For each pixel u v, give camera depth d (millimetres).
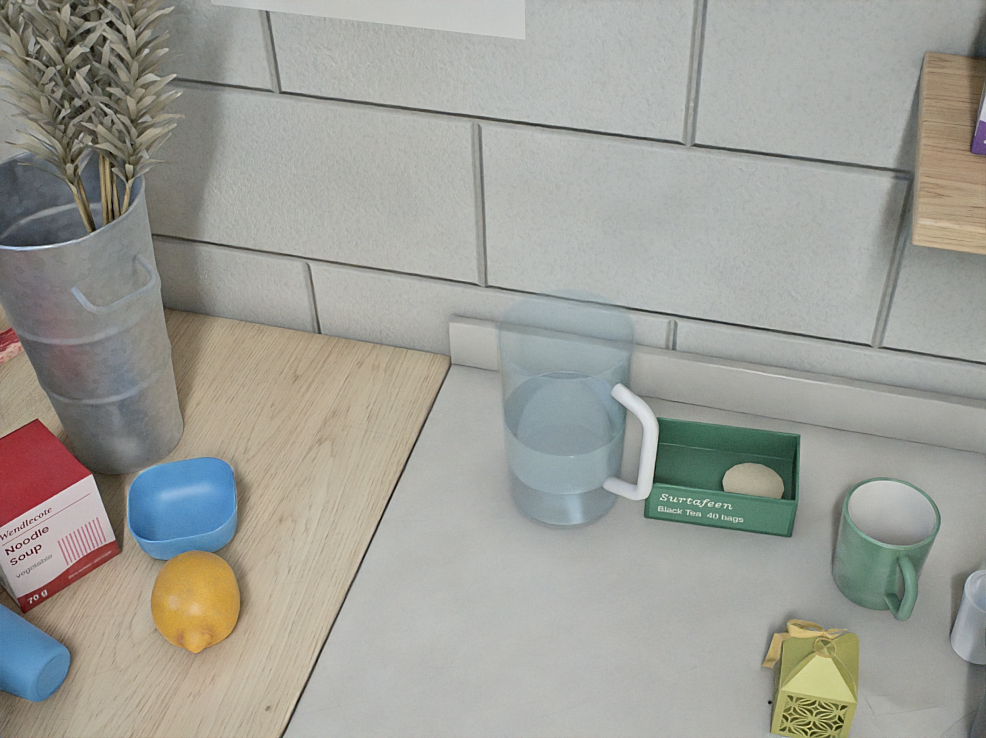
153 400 1205
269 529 1189
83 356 1123
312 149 1232
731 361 1265
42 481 1089
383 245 1291
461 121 1164
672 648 1082
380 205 1257
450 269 1289
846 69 1031
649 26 1051
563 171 1172
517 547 1167
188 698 1053
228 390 1333
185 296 1421
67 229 1190
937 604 1111
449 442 1270
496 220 1231
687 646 1083
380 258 1305
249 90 1205
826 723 1024
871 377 1238
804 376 1246
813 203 1124
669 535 1175
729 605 1114
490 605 1119
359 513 1202
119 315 1112
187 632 1047
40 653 1029
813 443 1261
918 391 1228
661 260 1211
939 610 1107
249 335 1399
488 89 1134
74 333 1101
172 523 1189
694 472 1212
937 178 865
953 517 1186
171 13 1169
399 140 1197
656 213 1176
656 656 1076
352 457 1257
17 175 1137
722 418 1289
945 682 1052
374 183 1240
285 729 1036
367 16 1113
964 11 973
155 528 1182
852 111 1054
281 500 1216
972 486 1214
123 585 1142
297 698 1053
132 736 1027
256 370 1356
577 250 1229
